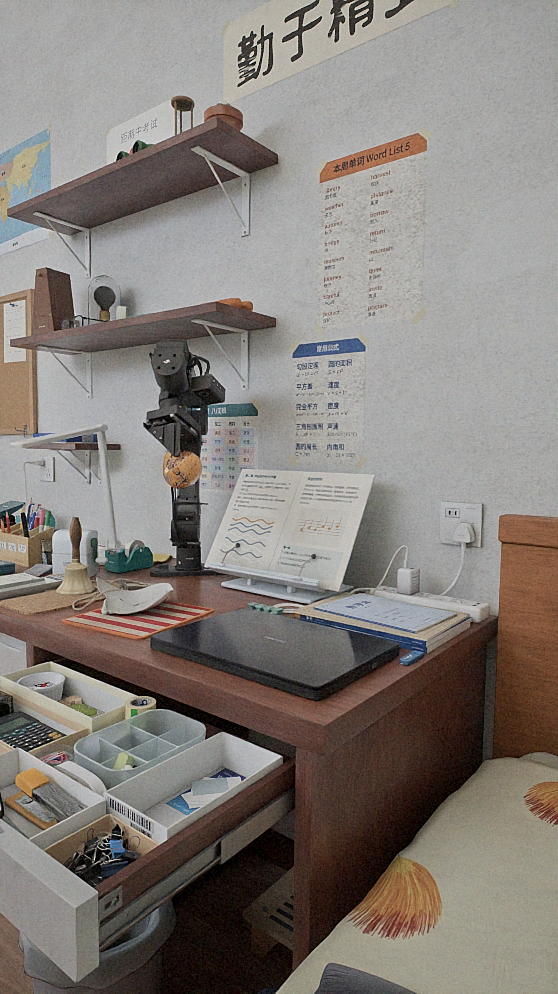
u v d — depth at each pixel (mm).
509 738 1139
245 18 1491
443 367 1234
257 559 1347
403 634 980
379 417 1329
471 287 1190
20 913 562
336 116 1352
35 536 1588
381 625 1023
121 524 1901
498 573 1189
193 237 1642
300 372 1450
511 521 1105
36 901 543
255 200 1505
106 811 681
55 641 1044
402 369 1290
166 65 1667
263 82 1468
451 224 1208
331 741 719
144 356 1791
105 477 1680
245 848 1613
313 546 1281
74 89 1923
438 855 794
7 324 2222
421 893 728
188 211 1648
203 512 1677
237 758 814
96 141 1870
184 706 1405
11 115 2151
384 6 1267
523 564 1106
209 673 864
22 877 556
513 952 639
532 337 1126
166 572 1491
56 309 1814
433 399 1251
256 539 1376
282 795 735
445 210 1213
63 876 541
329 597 1209
